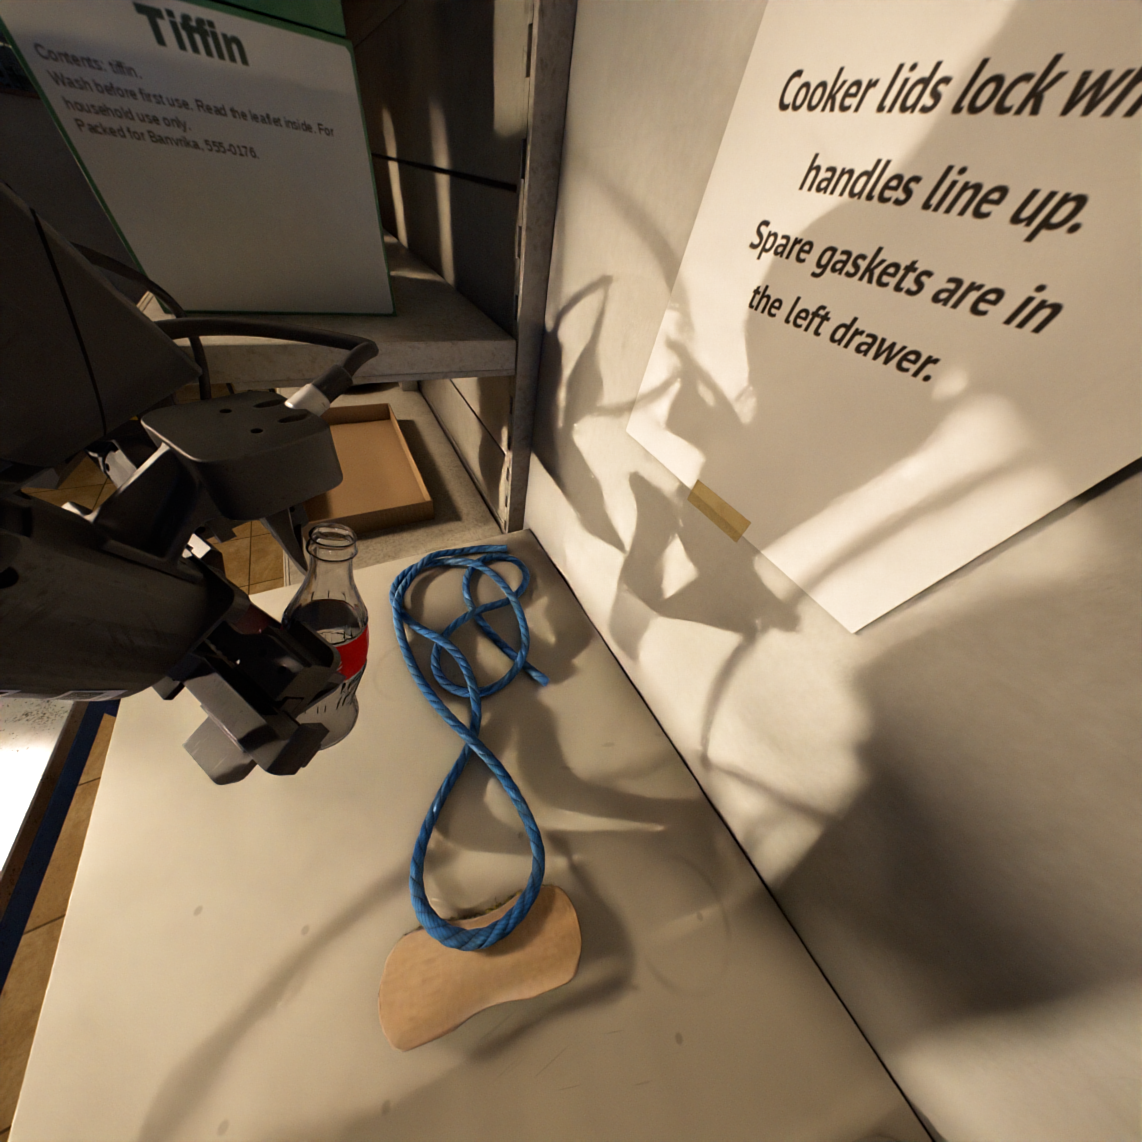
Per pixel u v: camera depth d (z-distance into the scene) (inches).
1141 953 5.18
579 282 12.23
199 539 6.93
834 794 8.82
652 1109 8.61
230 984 9.09
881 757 7.63
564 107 10.64
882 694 7.29
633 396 11.37
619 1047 9.17
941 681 6.39
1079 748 5.19
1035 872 5.96
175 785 11.64
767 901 11.50
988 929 6.74
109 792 11.32
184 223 10.94
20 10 7.97
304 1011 8.95
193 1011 8.75
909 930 8.06
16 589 3.42
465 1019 8.44
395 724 13.70
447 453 29.74
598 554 15.89
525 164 11.32
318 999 9.10
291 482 5.24
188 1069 8.21
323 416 29.60
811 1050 9.53
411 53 17.55
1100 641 4.79
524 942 9.41
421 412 33.97
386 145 25.55
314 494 5.64
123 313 2.74
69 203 81.82
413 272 21.09
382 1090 8.33
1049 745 5.44
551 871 11.35
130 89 9.13
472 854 11.39
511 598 17.49
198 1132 7.71
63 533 3.86
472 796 12.44
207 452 4.47
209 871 10.41
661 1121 8.51
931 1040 8.28
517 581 19.27
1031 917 6.15
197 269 11.70
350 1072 8.44
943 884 7.21
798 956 10.72
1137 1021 5.39
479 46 12.36
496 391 19.31
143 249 10.95
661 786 13.38
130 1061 8.19
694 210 8.10
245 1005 8.90
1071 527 4.76
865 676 7.49
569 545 18.23
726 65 6.83
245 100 9.94
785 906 11.33
